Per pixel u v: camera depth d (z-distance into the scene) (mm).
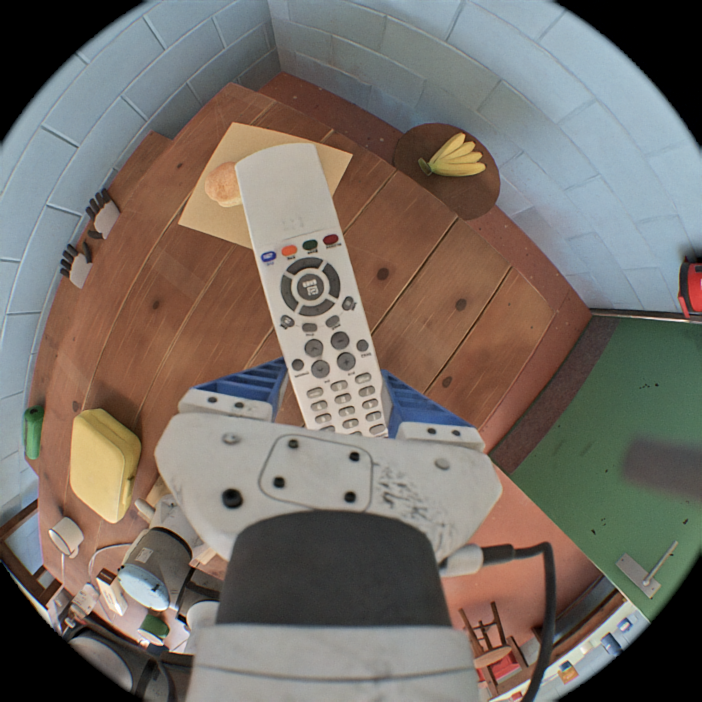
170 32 397
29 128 255
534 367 1267
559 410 1084
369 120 1086
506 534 1395
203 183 405
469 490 94
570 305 1240
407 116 970
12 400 679
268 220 161
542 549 79
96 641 87
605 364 985
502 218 1172
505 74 501
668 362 660
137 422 450
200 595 299
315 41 726
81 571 499
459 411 476
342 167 416
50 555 490
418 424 135
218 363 445
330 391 179
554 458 940
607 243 791
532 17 256
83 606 392
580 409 978
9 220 379
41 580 1034
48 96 237
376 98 954
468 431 135
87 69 282
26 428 612
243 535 62
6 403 639
